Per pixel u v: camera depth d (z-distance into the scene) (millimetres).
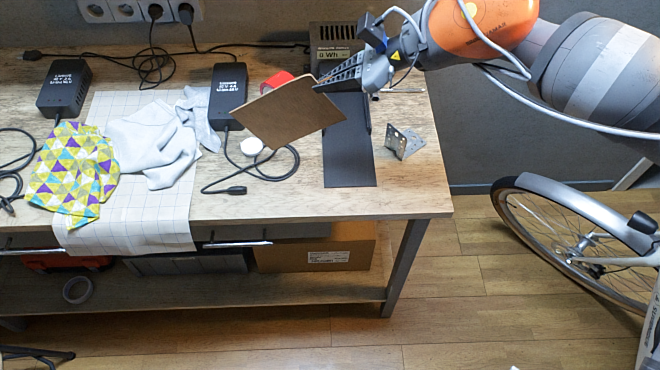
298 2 1253
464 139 1786
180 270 1642
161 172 1063
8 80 1267
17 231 1043
